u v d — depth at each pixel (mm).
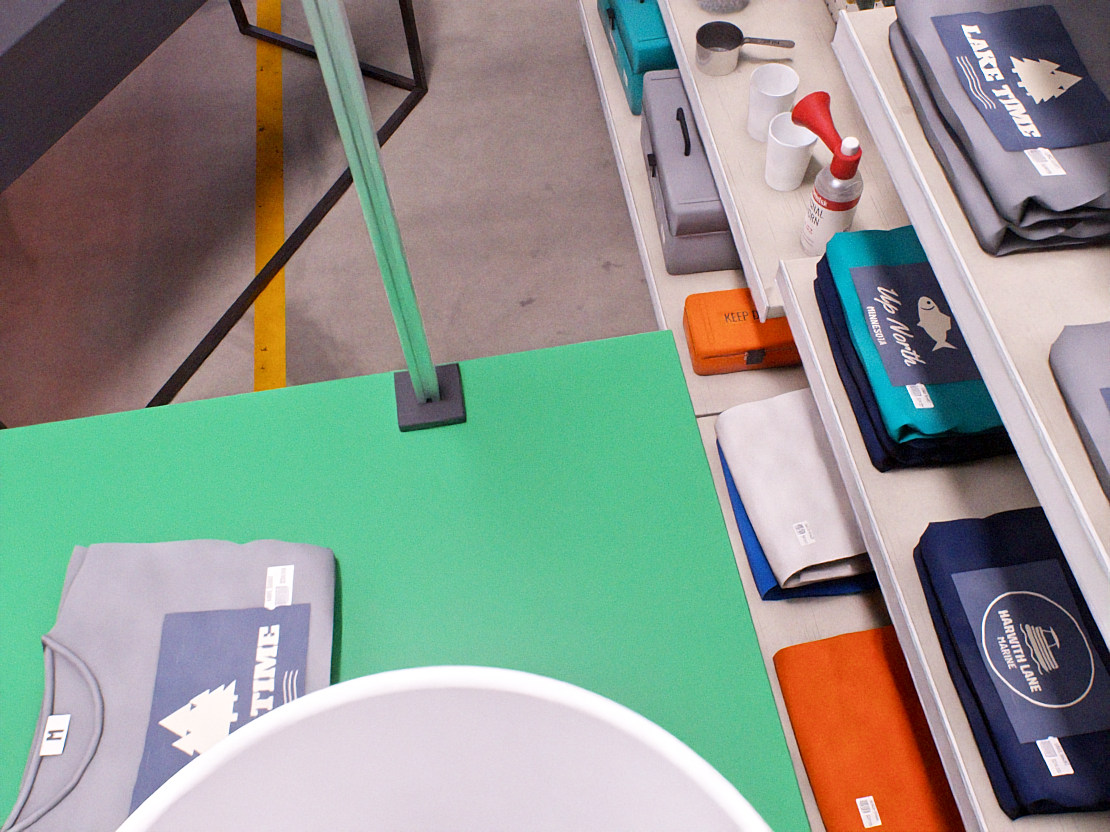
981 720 975
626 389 903
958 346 1137
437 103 2267
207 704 741
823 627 1449
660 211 1802
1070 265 822
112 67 1398
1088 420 715
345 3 2466
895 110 924
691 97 1689
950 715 1007
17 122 1294
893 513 1125
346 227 2077
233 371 1893
